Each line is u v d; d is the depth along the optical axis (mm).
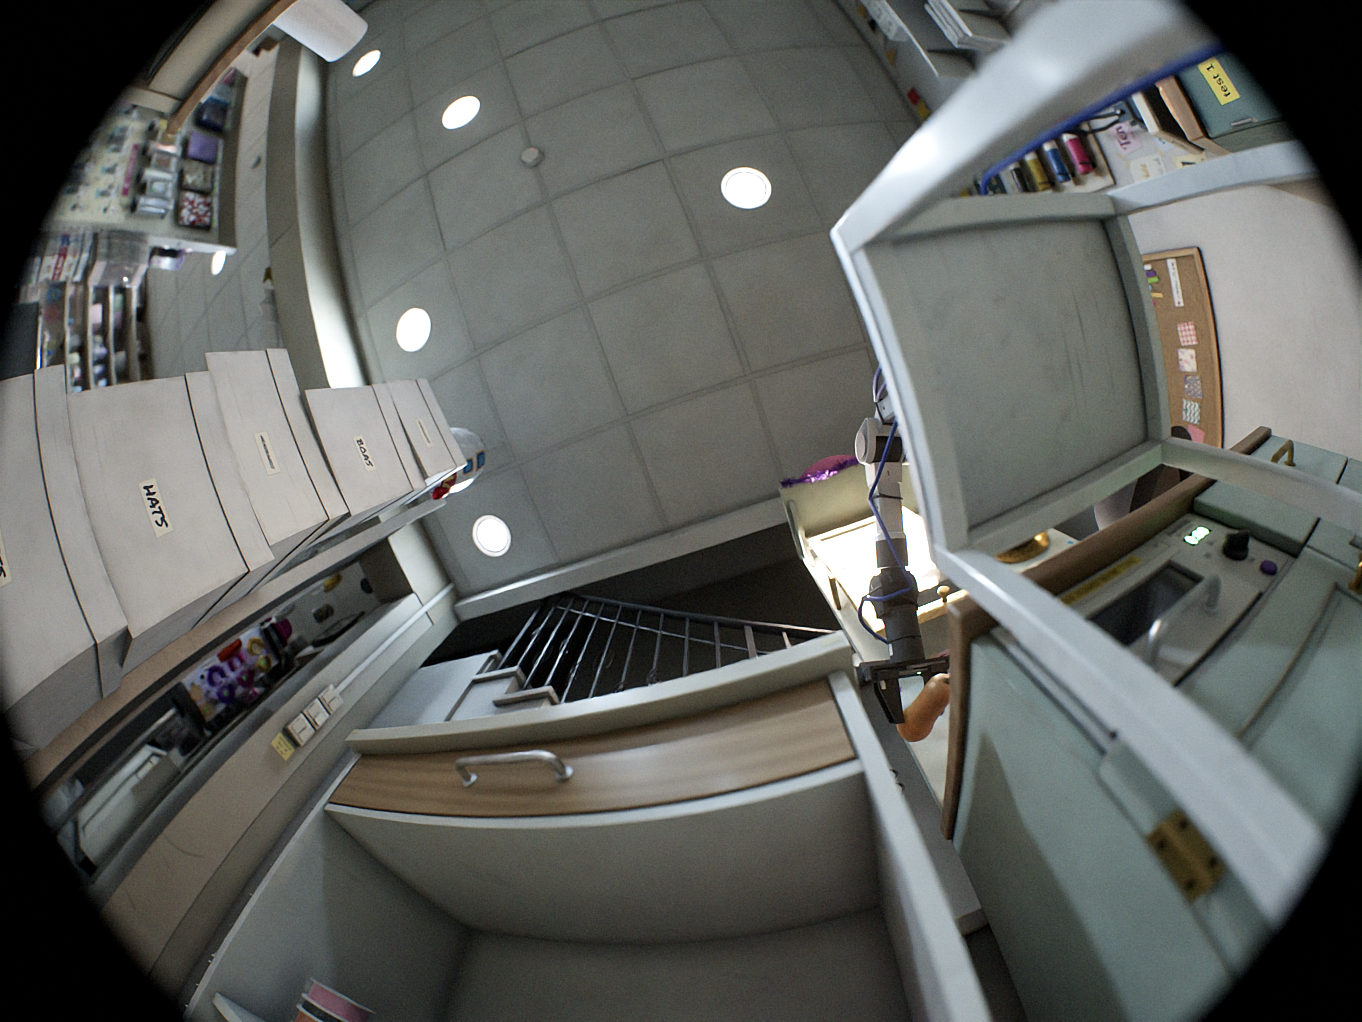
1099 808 132
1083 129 589
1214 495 236
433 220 1568
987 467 310
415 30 1046
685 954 377
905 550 647
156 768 586
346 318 1662
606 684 2824
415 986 267
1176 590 207
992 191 1224
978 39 599
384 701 1402
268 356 522
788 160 1504
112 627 158
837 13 1121
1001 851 260
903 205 170
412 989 259
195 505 341
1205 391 645
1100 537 291
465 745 428
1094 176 684
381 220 1542
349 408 730
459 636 4086
